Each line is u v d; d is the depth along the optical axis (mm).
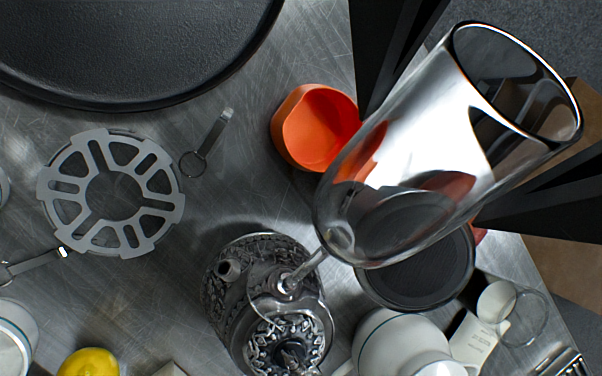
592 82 1700
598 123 1179
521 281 607
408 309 244
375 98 122
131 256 381
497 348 629
